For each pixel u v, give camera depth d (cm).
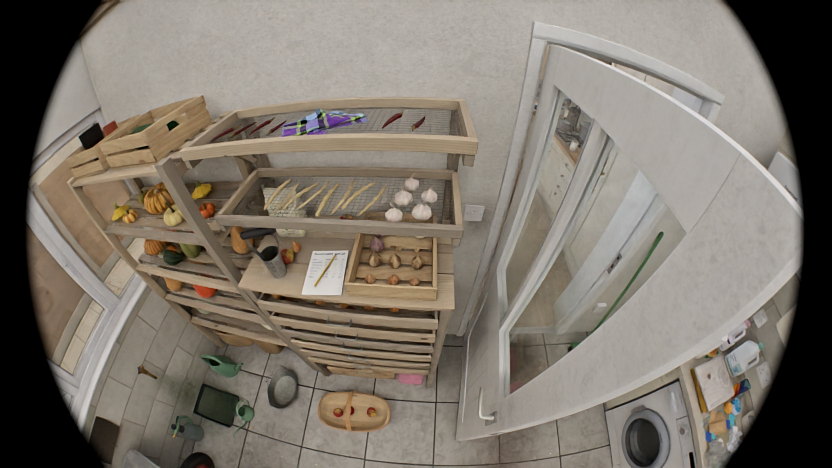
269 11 59.9
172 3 50.1
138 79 68.5
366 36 67.6
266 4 58.0
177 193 62.1
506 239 111.2
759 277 10.2
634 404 119.9
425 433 151.6
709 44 45.1
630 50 57.5
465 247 131.4
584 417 149.0
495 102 80.3
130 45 56.4
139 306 111.3
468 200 110.7
